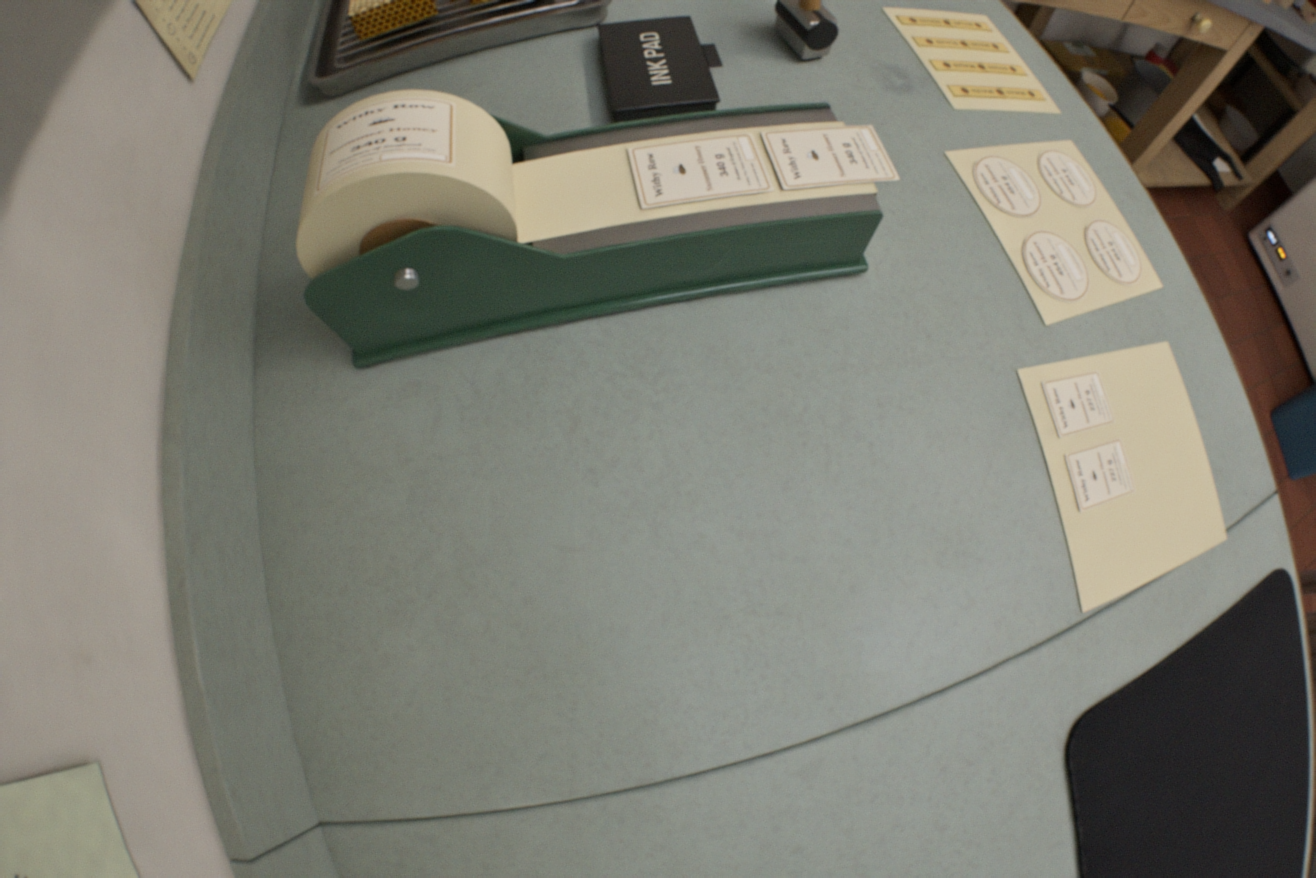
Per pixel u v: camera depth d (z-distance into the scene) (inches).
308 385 10.59
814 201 9.64
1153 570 9.56
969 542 9.85
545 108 12.76
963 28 14.36
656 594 9.57
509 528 9.86
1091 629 9.29
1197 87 32.70
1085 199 12.33
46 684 4.01
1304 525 44.50
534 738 8.79
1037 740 8.68
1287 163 56.14
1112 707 8.64
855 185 9.77
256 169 11.44
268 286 11.30
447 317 9.96
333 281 8.04
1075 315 11.29
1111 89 49.36
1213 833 7.40
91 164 6.18
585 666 9.19
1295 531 44.31
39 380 5.09
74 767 3.90
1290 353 51.78
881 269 11.50
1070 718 8.77
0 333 4.31
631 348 10.87
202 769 6.18
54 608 4.61
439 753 8.63
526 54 13.44
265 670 8.42
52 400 5.34
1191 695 8.57
